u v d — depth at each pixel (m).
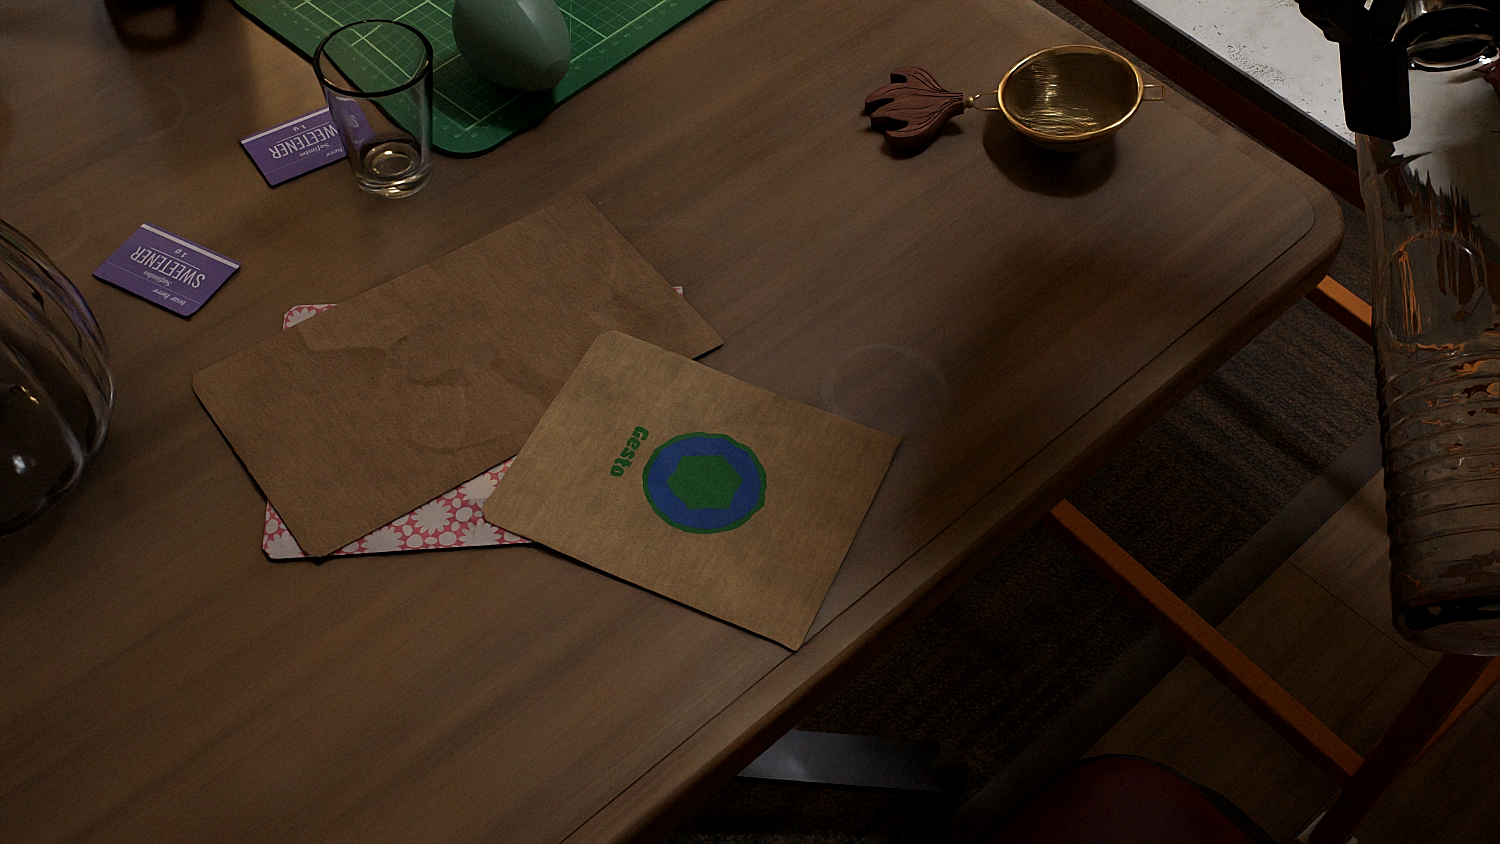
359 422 0.780
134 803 0.661
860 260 0.861
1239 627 1.608
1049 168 0.910
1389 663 1.589
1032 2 1.002
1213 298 0.854
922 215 0.884
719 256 0.859
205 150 0.895
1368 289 1.896
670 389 0.798
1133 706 1.550
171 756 0.674
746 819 1.465
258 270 0.842
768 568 0.739
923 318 0.838
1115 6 1.068
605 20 0.969
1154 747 1.524
